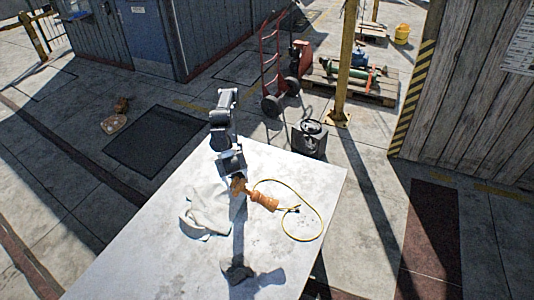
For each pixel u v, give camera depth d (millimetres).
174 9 3101
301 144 2504
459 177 2114
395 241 1723
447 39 1603
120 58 4113
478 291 1357
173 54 3428
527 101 1526
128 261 905
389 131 2693
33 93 3766
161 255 936
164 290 821
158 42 3441
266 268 896
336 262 1649
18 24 4229
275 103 2834
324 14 5951
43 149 2645
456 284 1405
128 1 3255
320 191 1172
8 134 2888
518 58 1422
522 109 1569
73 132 2893
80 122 3055
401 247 1678
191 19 3438
